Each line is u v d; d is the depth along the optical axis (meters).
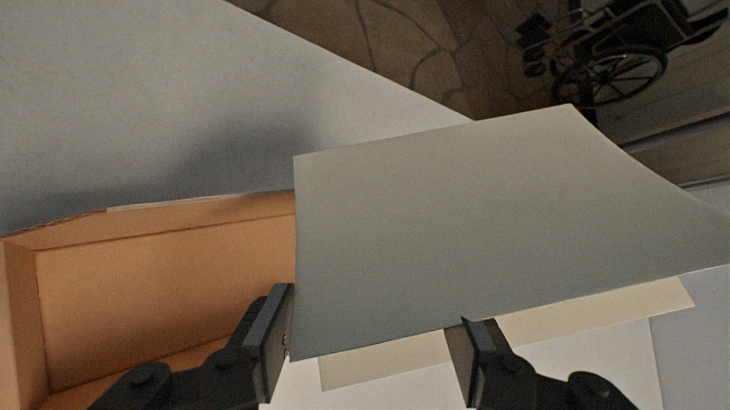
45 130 0.244
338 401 0.321
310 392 0.309
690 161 1.677
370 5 1.519
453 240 0.142
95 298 0.238
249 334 0.099
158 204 0.188
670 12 1.637
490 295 0.115
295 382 0.303
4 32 0.243
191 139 0.297
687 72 2.031
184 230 0.277
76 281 0.234
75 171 0.249
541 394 0.085
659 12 1.651
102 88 0.269
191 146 0.296
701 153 1.648
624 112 2.282
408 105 0.459
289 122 0.354
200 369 0.091
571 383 0.083
